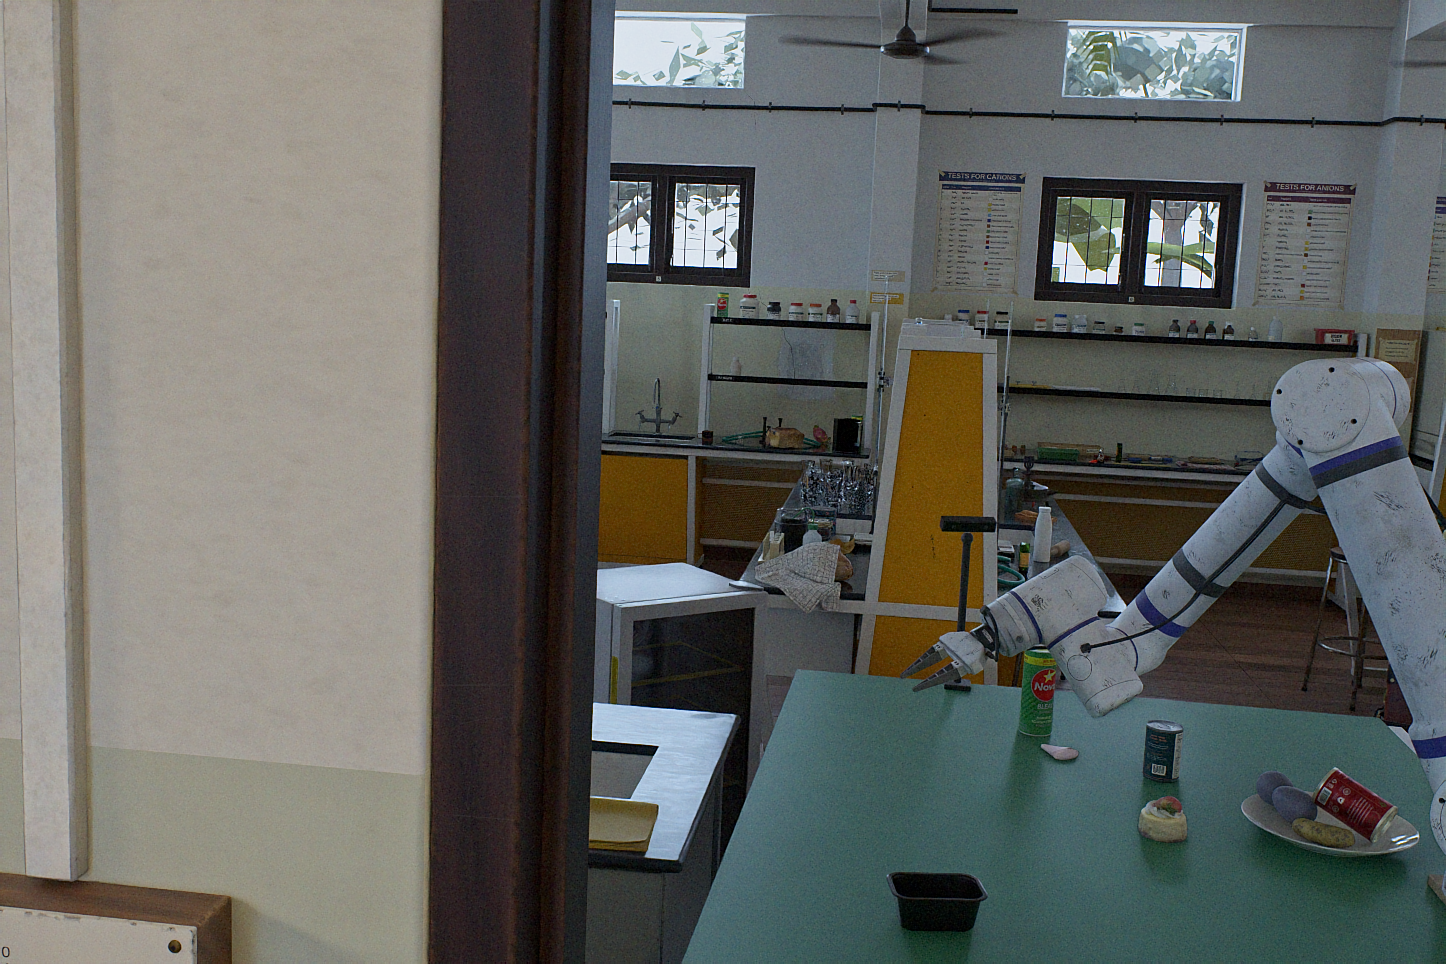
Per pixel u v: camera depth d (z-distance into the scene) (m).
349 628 0.611
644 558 8.201
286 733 0.621
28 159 0.589
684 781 2.603
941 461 4.190
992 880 2.189
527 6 0.566
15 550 0.627
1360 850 2.347
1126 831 2.415
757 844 2.290
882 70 8.122
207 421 0.607
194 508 0.613
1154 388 8.394
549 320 0.612
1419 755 2.005
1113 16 8.101
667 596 3.913
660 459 8.019
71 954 0.602
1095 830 2.414
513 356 0.586
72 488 0.611
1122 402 8.429
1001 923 2.041
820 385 8.202
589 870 2.272
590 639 0.678
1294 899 2.168
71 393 0.606
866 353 8.345
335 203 0.587
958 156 8.368
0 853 0.648
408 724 0.613
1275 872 2.268
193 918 0.610
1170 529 8.489
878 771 2.661
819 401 8.666
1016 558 4.950
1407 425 7.999
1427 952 2.008
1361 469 2.006
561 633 0.639
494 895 0.618
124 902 0.622
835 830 2.363
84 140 0.598
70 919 0.600
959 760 2.744
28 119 0.587
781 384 8.682
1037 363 8.464
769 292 8.619
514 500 0.594
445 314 0.587
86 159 0.599
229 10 0.582
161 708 0.628
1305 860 2.322
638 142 8.604
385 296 0.589
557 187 0.611
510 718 0.607
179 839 0.635
